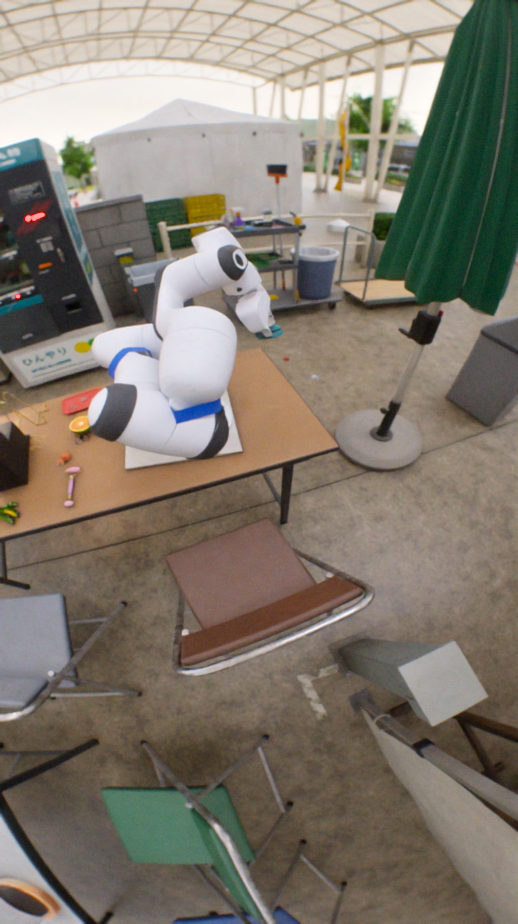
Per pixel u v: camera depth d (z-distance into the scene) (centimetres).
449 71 29.7
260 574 94.9
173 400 46.3
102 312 199.1
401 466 164.6
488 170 48.3
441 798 34.1
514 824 36.5
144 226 216.7
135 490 86.0
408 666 52.0
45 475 89.3
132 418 43.9
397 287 290.8
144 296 209.0
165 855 31.7
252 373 115.4
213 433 51.5
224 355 46.1
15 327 185.6
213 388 45.2
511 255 65.4
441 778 34.9
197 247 59.7
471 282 76.4
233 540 102.2
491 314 82.4
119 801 45.2
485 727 53.5
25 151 84.5
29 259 137.9
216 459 92.0
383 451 167.2
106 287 254.3
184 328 45.3
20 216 114.5
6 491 85.7
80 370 218.6
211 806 46.6
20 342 187.4
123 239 220.6
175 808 45.4
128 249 220.8
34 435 99.8
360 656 81.9
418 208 68.2
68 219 140.0
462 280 77.0
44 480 88.2
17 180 96.5
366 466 166.7
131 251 215.8
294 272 229.7
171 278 58.1
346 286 288.2
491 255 67.6
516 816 13.8
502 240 63.6
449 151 48.8
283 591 91.3
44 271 148.0
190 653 58.6
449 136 46.4
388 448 168.4
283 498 123.6
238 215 182.8
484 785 23.6
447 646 53.9
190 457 54.1
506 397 162.7
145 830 38.4
